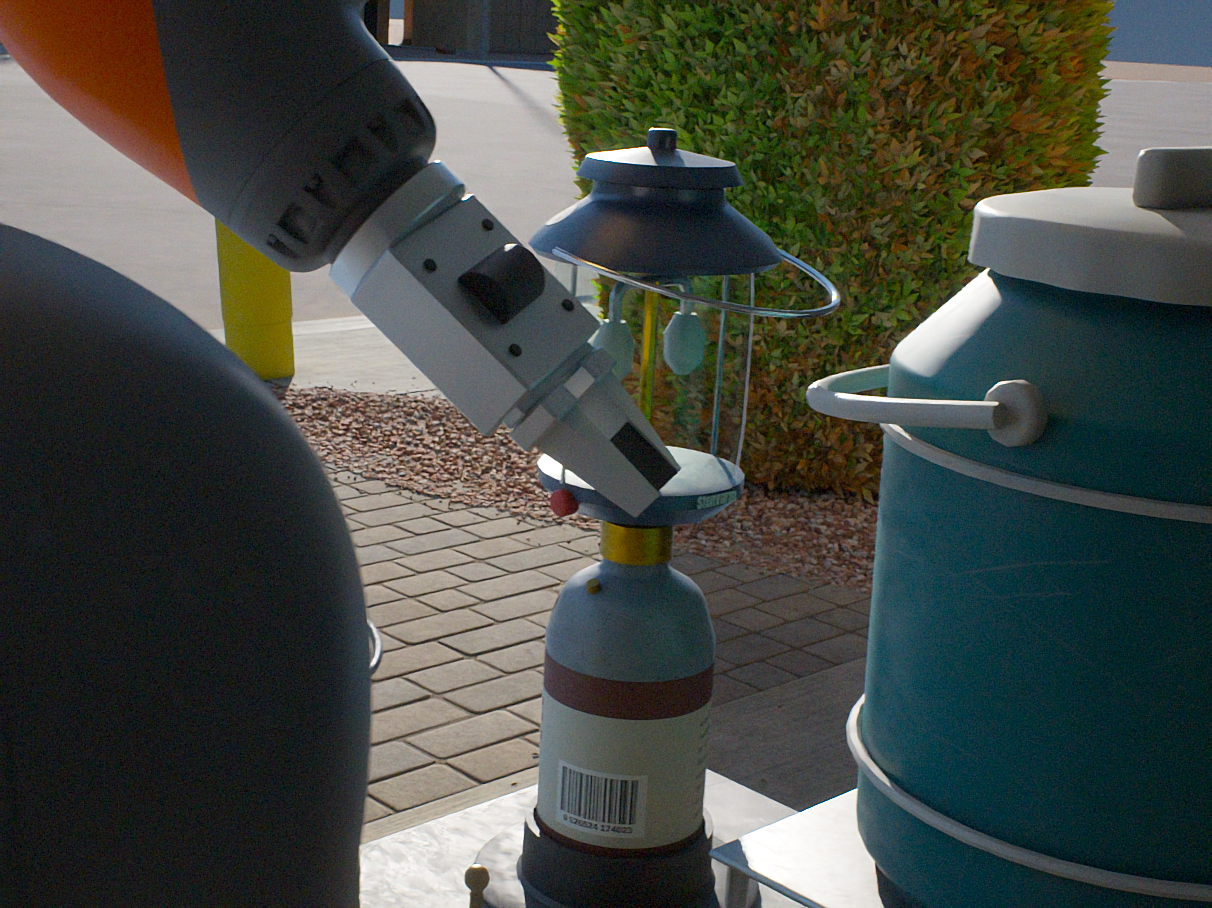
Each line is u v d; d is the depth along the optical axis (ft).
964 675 2.180
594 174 2.994
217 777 0.980
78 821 0.903
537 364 2.451
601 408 2.570
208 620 0.967
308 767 1.063
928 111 13.877
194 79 2.359
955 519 2.164
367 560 13.143
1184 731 2.044
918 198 14.240
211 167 2.414
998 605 2.123
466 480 15.591
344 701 1.107
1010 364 2.116
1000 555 2.111
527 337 2.475
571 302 2.581
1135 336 2.052
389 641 11.506
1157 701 2.044
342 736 1.107
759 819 3.700
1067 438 2.026
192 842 0.975
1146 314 2.063
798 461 15.541
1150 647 2.031
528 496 15.127
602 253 2.917
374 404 18.163
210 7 2.340
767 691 11.013
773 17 13.969
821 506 15.416
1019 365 2.107
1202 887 2.074
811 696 10.972
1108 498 2.002
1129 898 2.110
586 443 2.465
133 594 0.926
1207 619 2.008
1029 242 2.140
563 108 16.061
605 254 2.915
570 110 15.640
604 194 3.021
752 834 2.529
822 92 13.977
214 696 0.970
